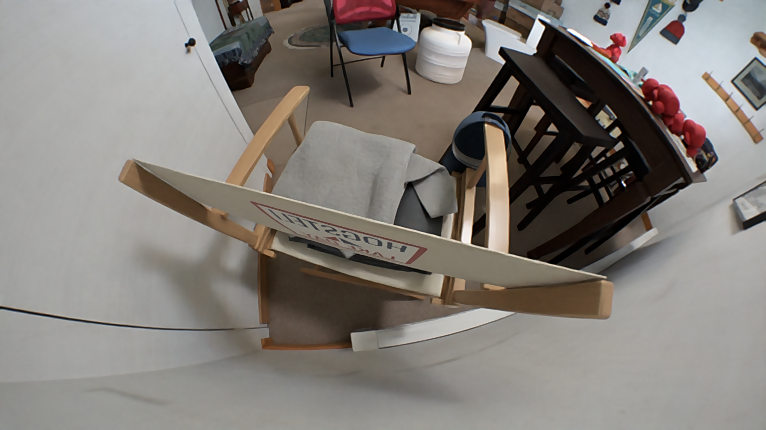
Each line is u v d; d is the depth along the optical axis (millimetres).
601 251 967
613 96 339
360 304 877
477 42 2141
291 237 540
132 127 231
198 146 488
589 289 114
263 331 761
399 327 674
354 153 559
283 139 1233
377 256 255
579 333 228
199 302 434
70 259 101
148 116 272
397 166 505
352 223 138
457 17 1467
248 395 229
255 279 803
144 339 219
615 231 709
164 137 339
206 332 425
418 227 529
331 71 1466
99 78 115
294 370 413
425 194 553
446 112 1370
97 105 131
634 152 368
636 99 244
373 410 201
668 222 776
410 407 196
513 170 1185
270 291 882
